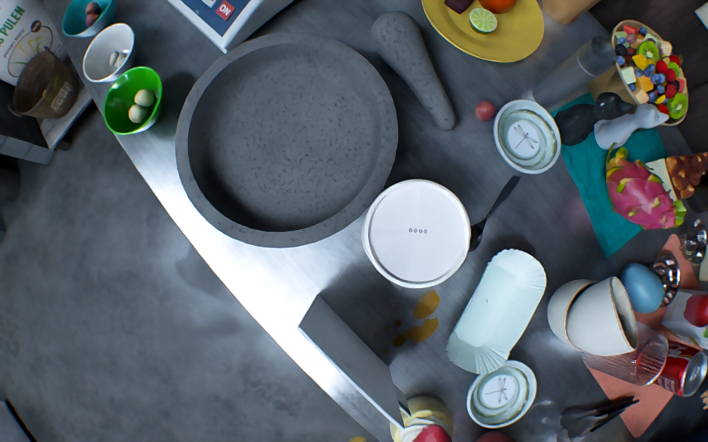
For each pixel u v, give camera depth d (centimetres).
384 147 31.4
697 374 24.8
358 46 38.3
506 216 37.4
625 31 31.2
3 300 116.8
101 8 38.0
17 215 118.4
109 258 117.4
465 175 37.6
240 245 37.4
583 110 31.9
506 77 38.1
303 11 38.5
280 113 35.3
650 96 29.4
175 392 115.3
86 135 119.5
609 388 36.2
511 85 38.0
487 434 33.8
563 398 36.5
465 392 36.7
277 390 115.4
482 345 36.7
